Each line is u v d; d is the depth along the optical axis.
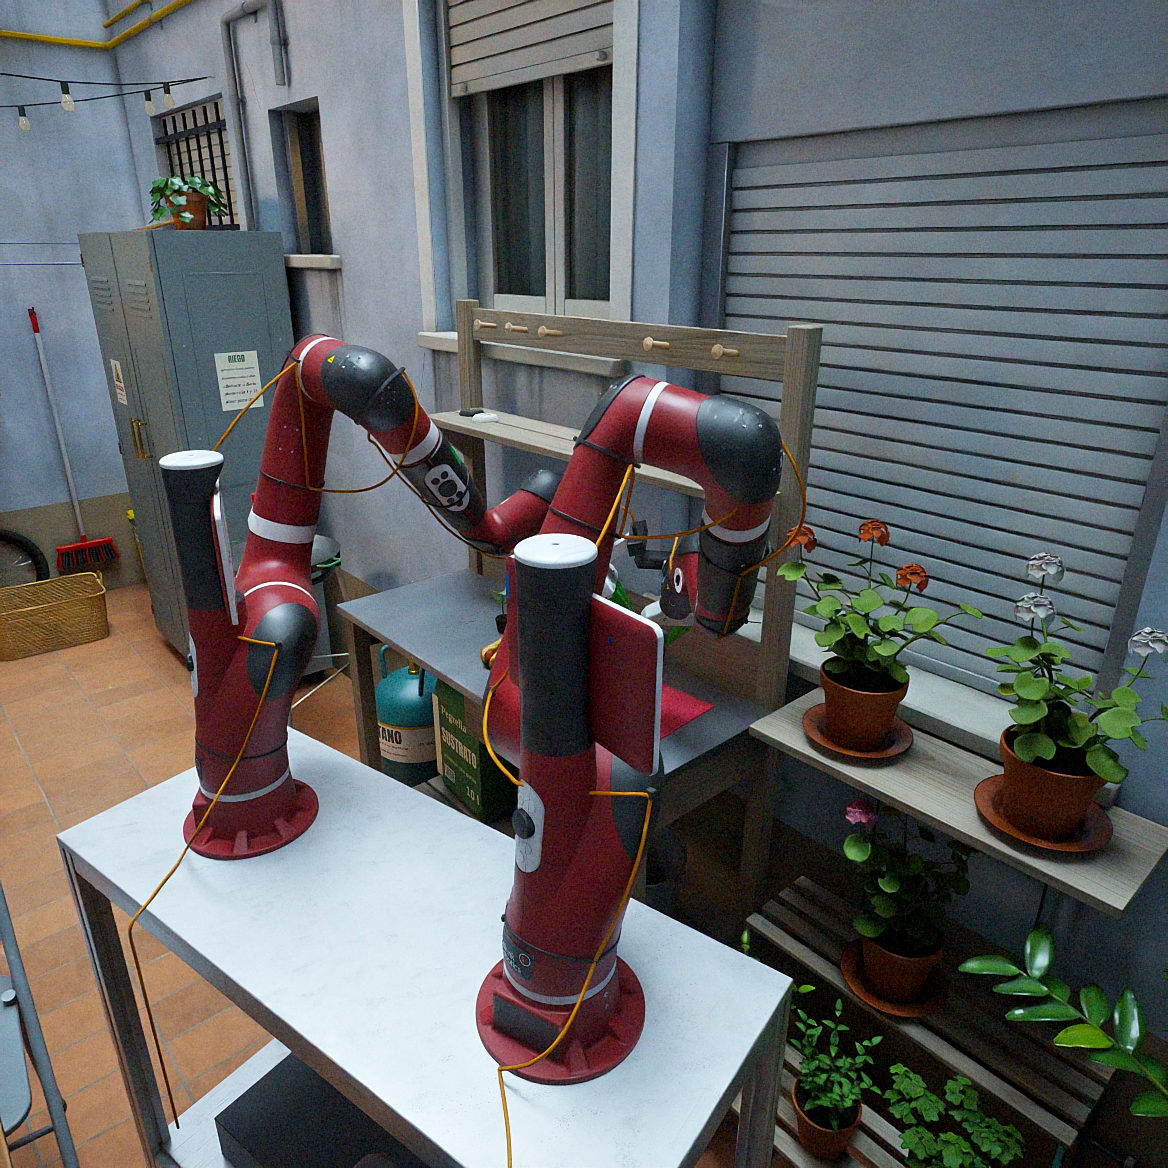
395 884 1.251
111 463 4.450
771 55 1.617
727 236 1.805
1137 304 1.286
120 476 4.496
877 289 1.588
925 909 1.511
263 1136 1.525
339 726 3.307
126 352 3.224
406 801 1.439
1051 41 1.274
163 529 3.430
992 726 1.508
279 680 1.255
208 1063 1.940
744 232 1.787
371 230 2.653
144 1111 1.562
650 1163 0.871
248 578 1.380
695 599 1.357
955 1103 1.353
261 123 3.036
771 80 1.630
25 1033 1.612
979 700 1.595
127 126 4.089
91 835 1.354
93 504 4.445
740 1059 0.982
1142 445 1.326
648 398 1.018
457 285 2.473
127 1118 1.817
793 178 1.663
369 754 2.395
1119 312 1.313
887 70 1.463
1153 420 1.307
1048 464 1.438
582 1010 0.965
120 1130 1.792
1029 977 1.228
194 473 1.146
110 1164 1.726
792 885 1.964
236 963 1.112
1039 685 1.159
